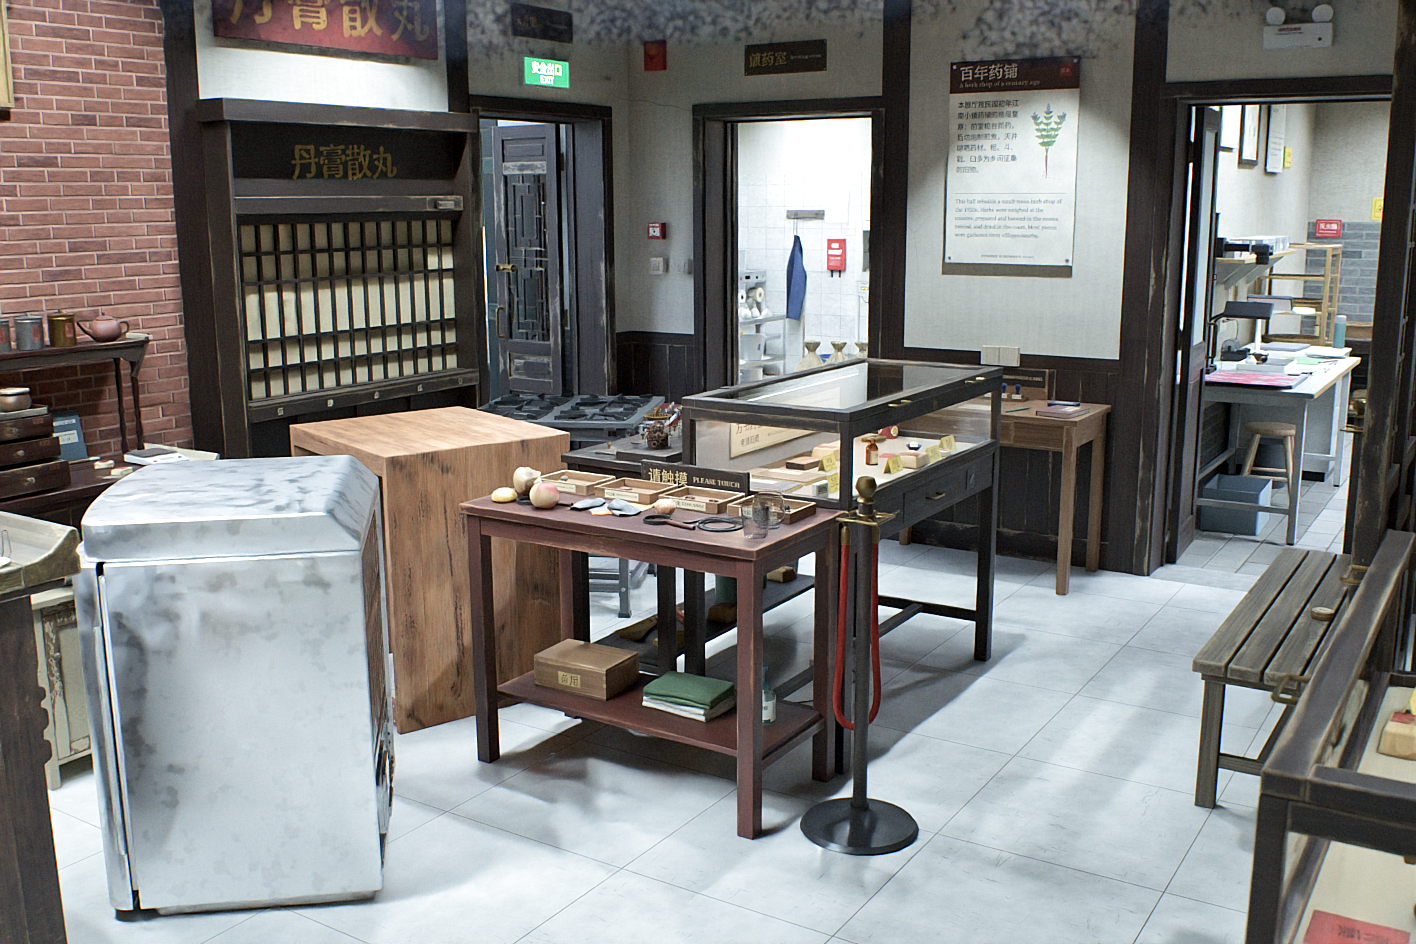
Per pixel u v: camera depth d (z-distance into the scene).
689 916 3.134
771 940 3.029
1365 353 9.574
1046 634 5.156
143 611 2.954
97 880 3.294
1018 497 6.205
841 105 6.332
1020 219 5.943
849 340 12.366
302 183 5.201
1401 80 2.993
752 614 3.382
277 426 5.232
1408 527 4.004
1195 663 3.534
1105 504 5.985
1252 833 3.512
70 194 4.440
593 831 3.564
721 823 3.607
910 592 5.724
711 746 3.595
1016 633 5.172
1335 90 5.172
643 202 7.059
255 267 5.088
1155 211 5.631
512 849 3.465
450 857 3.422
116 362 4.597
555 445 4.411
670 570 4.155
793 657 4.920
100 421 4.627
